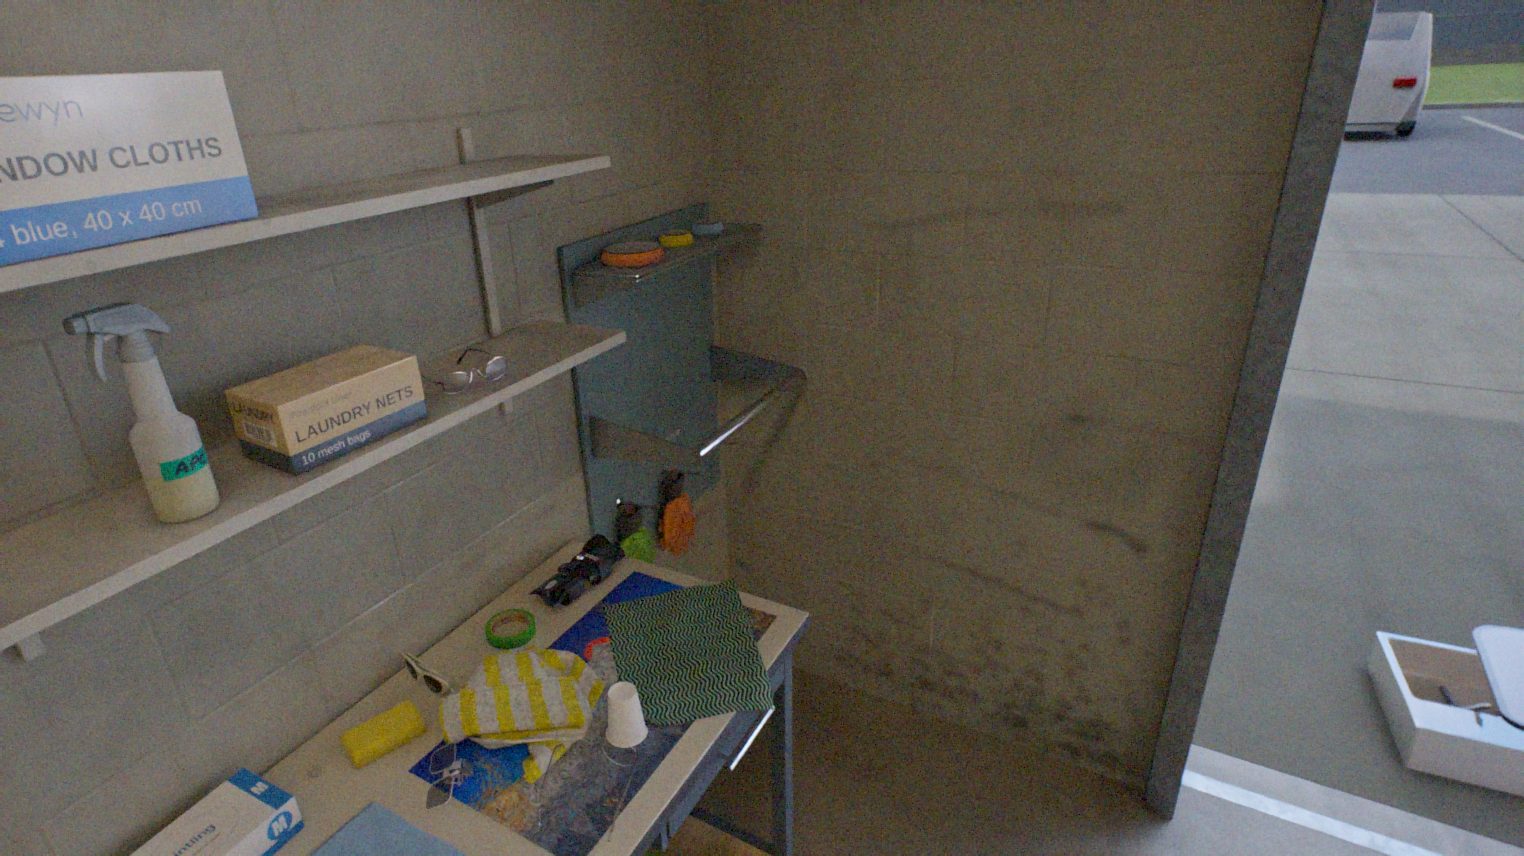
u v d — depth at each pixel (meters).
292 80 1.183
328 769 1.323
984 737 2.406
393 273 1.389
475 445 1.622
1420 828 2.048
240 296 1.170
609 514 2.034
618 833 1.178
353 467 1.096
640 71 1.878
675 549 2.251
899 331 2.101
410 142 1.376
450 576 1.622
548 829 1.190
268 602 1.289
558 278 1.752
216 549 1.202
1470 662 2.411
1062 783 2.238
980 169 1.853
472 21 1.443
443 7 1.386
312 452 1.070
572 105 1.702
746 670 1.470
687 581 1.752
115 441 1.061
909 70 1.859
